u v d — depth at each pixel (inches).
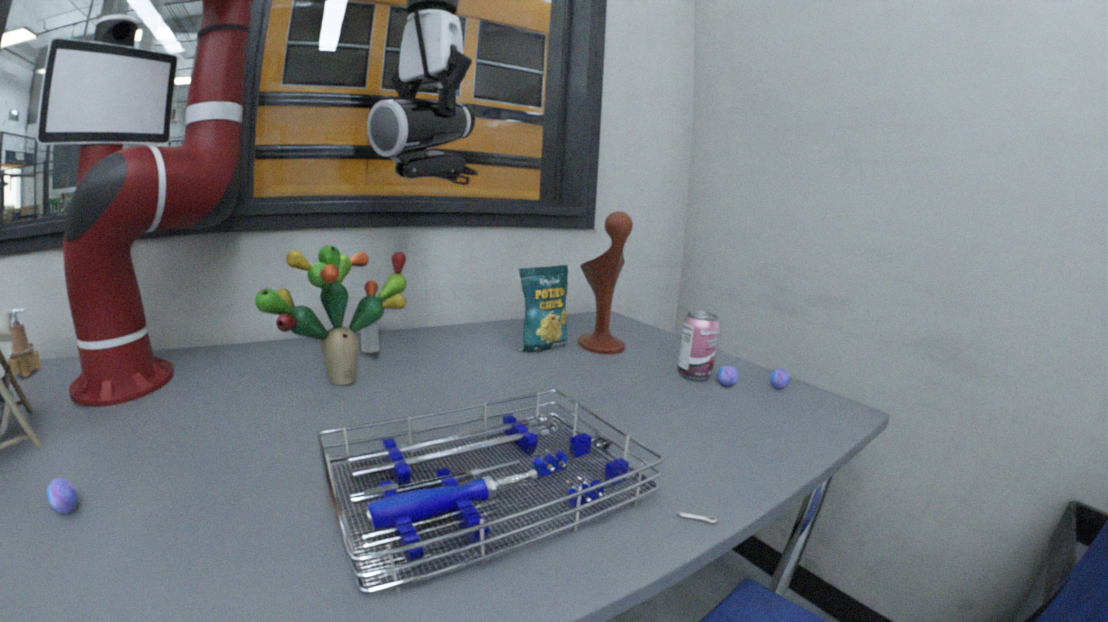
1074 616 6.38
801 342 41.68
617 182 47.56
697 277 53.53
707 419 23.99
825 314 39.12
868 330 35.20
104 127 16.23
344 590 10.77
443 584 11.74
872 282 34.57
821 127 37.03
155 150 18.08
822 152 37.43
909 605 28.89
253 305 31.42
